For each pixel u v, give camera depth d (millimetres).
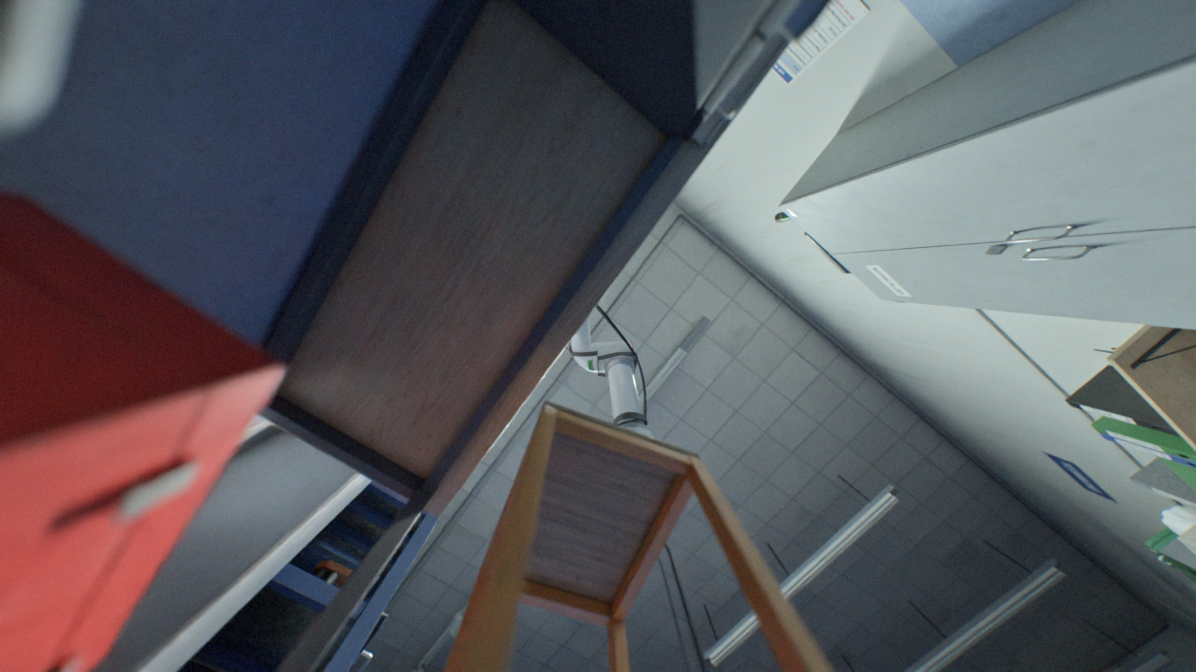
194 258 410
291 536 604
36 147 258
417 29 481
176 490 189
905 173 961
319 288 570
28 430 119
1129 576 4438
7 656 177
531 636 4979
